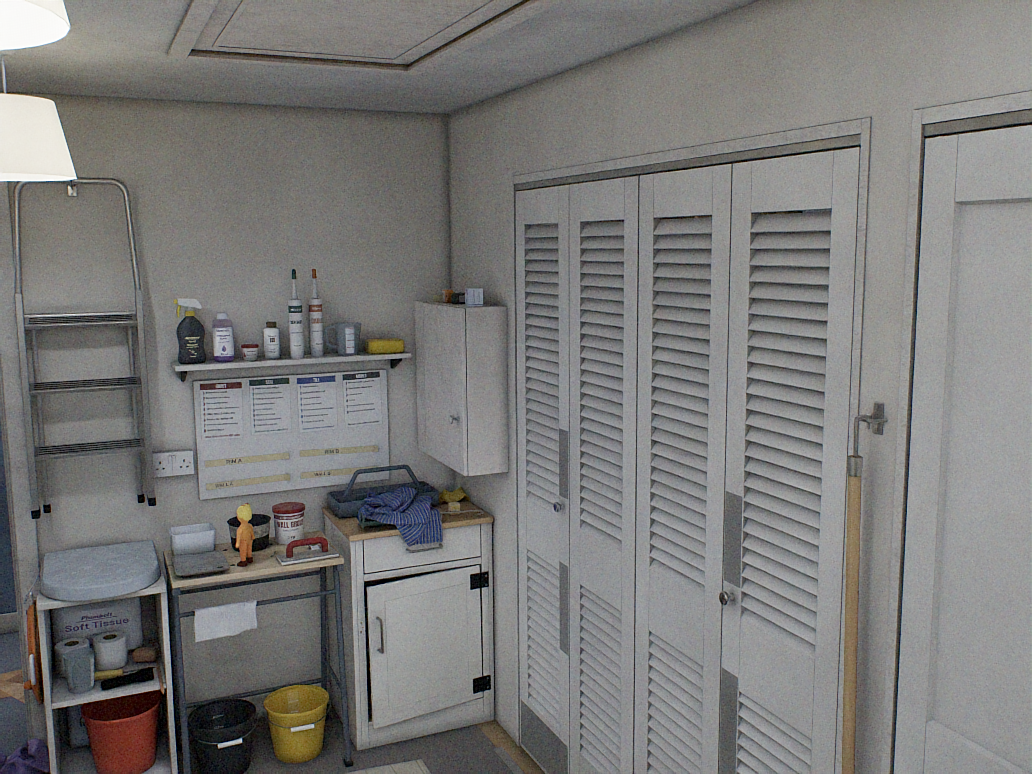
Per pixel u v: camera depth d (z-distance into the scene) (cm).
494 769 339.4
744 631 224.9
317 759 347.0
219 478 359.9
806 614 206.0
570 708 313.1
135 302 334.3
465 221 369.5
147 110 335.1
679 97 234.6
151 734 326.7
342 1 204.0
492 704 373.4
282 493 371.6
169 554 339.2
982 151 157.5
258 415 362.7
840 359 190.3
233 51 255.8
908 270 172.7
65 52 253.3
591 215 278.7
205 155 344.7
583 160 280.9
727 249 221.2
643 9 211.9
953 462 168.2
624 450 270.2
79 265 332.4
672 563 252.3
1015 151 152.0
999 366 158.4
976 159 158.7
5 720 377.5
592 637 297.6
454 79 299.6
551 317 311.0
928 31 165.8
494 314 336.9
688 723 251.1
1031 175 149.7
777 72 201.7
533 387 323.4
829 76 188.0
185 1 201.7
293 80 299.0
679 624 250.2
